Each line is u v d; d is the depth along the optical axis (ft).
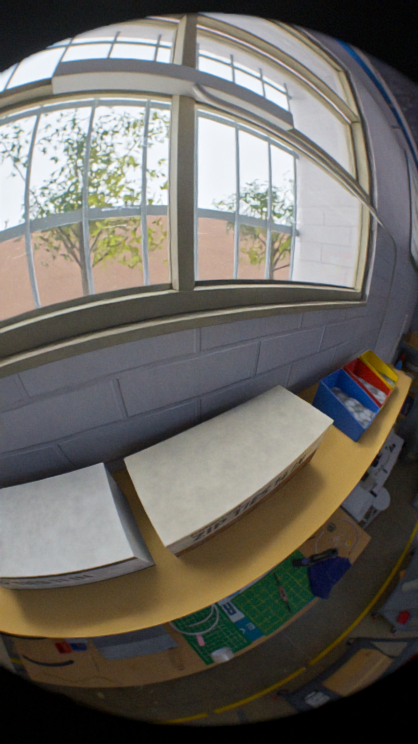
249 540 0.637
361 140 0.625
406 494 4.522
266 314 0.912
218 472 0.623
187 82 0.186
